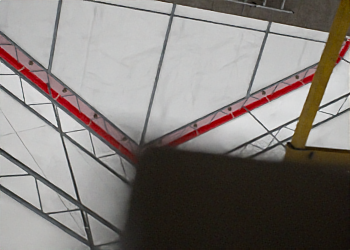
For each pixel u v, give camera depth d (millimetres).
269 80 14389
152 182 86
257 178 97
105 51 12660
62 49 12328
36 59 12247
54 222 7522
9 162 8024
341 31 4466
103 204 78
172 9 12632
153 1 12483
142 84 13316
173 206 81
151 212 78
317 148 5011
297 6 7453
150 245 70
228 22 13290
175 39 13061
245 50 13778
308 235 82
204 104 14104
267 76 14315
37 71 12322
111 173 86
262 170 101
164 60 13216
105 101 13215
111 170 87
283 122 13681
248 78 14165
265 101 14522
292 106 14125
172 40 13049
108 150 98
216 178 93
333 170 112
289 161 111
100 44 12548
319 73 4623
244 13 7257
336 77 14485
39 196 7296
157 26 12778
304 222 86
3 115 9350
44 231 7182
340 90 13991
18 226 6734
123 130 113
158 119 13885
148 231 73
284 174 102
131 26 12585
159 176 88
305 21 7595
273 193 92
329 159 122
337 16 4466
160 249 70
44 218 7455
